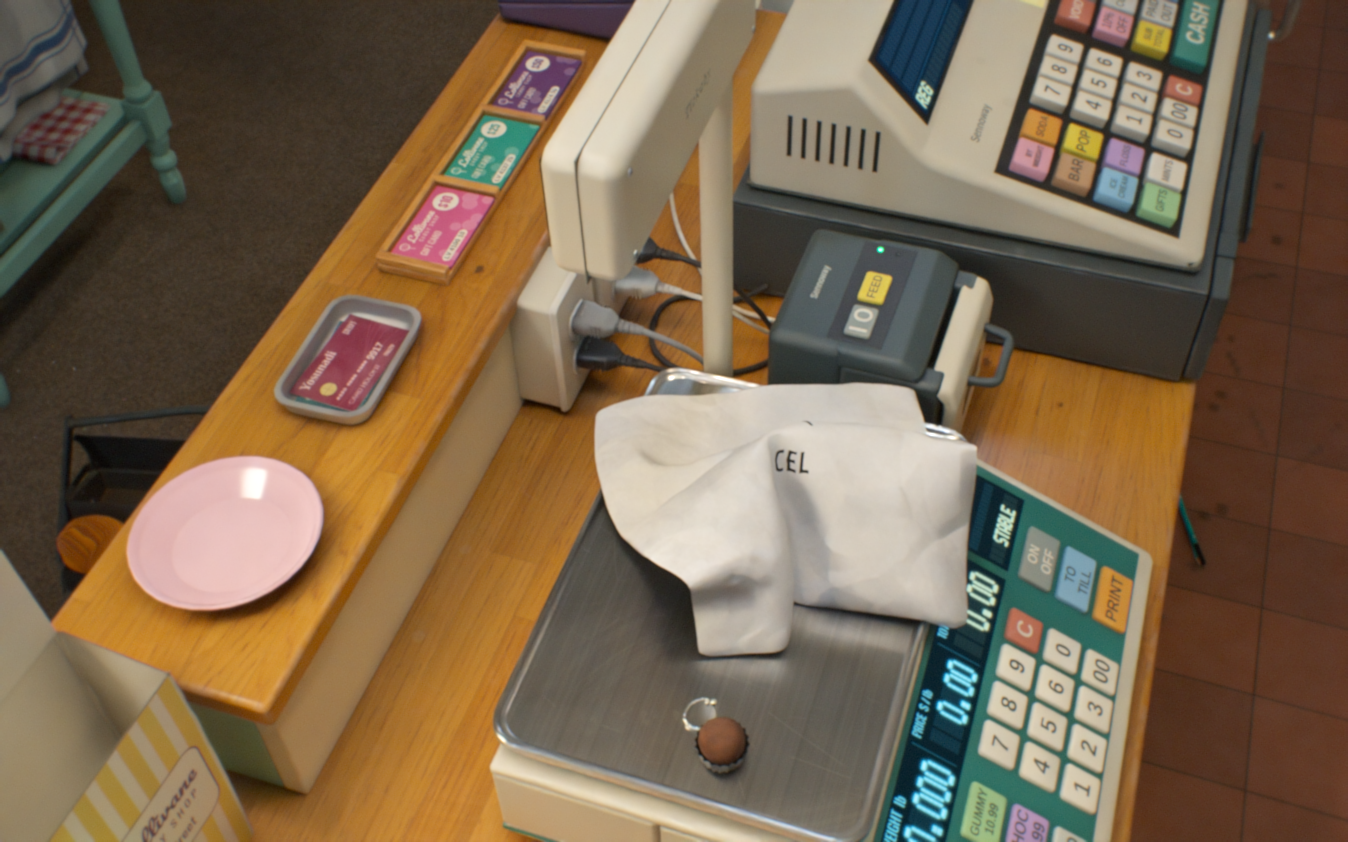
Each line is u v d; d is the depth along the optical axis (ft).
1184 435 3.918
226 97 10.075
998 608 3.288
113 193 9.435
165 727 2.800
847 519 3.024
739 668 3.051
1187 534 7.434
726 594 2.974
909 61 3.900
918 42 3.959
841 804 2.847
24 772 2.877
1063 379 4.059
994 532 3.400
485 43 4.427
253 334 8.566
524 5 4.415
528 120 4.102
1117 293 3.871
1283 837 6.381
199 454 3.389
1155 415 3.964
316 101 10.022
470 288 3.727
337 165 9.566
